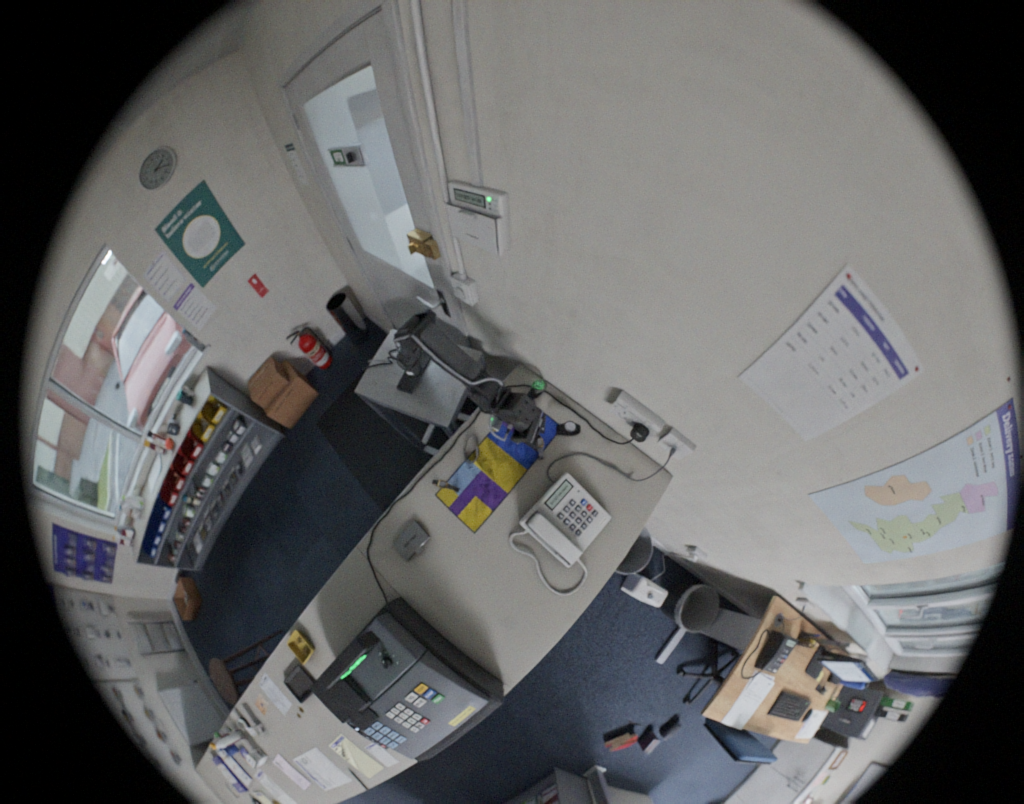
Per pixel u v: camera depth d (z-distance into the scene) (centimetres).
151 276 51.5
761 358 36.4
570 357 79.3
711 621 113.5
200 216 63.7
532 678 130.1
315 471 181.4
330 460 185.0
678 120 18.8
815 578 56.4
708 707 64.1
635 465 87.6
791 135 10.6
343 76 29.4
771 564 75.2
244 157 64.0
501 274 70.0
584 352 73.0
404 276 113.5
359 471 182.2
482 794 82.2
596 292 54.1
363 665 48.3
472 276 79.5
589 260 48.7
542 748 105.3
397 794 72.9
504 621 70.0
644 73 15.3
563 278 57.2
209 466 132.2
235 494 162.9
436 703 47.0
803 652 64.7
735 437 53.8
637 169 28.5
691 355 48.6
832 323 22.2
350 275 175.6
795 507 49.8
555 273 57.5
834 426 30.3
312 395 200.6
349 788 31.4
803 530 51.2
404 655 50.6
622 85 18.4
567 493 78.6
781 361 33.5
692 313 41.7
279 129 60.1
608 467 87.6
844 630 47.8
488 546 78.9
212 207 67.7
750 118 12.6
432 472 87.5
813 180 12.6
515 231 54.4
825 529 43.5
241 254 106.3
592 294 55.3
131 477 72.9
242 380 157.0
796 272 22.8
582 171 34.0
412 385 100.6
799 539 54.5
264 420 171.1
